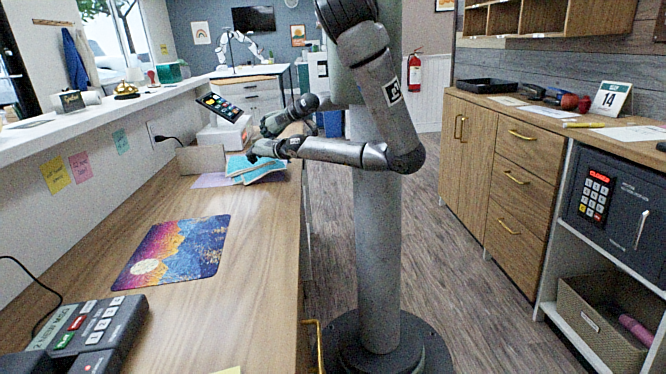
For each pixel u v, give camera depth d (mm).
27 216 732
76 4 4538
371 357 1205
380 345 1198
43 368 471
